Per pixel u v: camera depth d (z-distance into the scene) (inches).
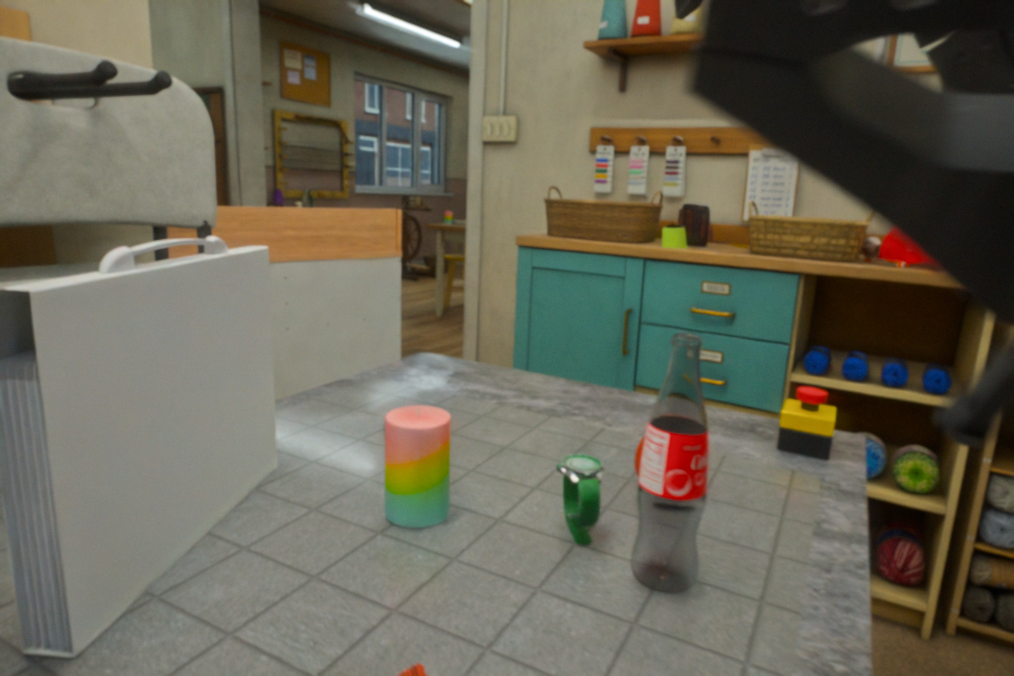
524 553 24.27
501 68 99.15
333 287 77.73
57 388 16.75
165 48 138.10
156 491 21.23
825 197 80.48
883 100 5.01
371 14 231.12
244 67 129.97
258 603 20.67
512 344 106.96
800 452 35.38
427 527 25.78
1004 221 4.79
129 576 20.09
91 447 18.12
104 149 38.34
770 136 5.13
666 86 87.83
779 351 68.96
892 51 74.10
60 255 45.82
